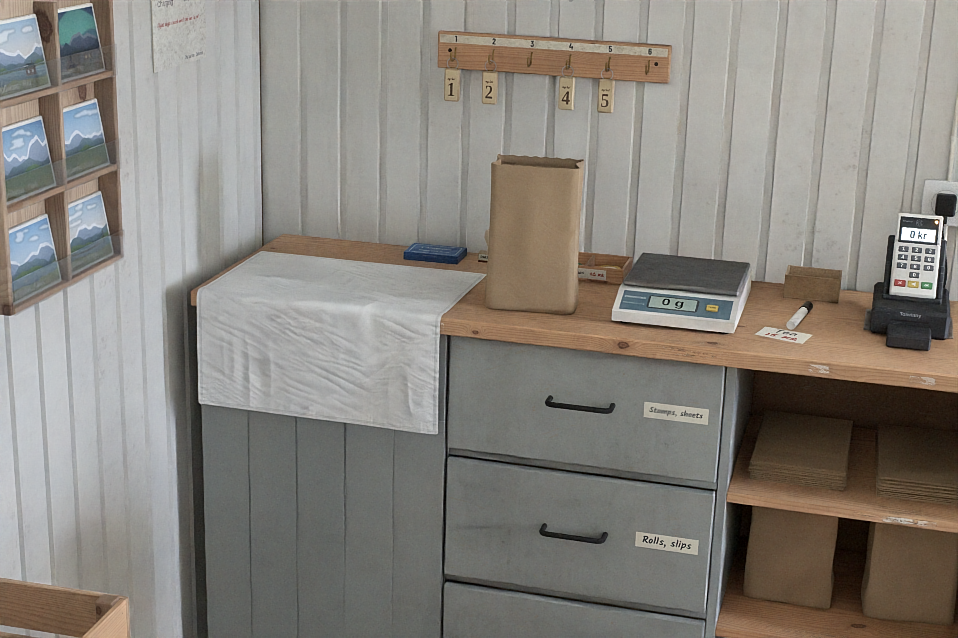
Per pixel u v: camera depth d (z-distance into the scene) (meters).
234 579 2.965
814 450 2.763
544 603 2.803
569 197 2.648
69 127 2.375
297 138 3.136
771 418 2.908
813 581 2.804
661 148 2.944
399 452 2.793
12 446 2.370
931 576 2.746
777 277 2.957
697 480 2.675
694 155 2.931
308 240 3.142
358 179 3.126
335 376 2.753
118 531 2.729
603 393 2.656
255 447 2.869
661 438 2.651
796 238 2.925
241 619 2.988
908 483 2.647
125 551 2.764
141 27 2.613
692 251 2.986
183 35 2.759
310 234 3.189
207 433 2.888
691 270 2.782
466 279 2.903
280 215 3.195
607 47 2.892
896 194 2.853
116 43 2.535
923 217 2.704
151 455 2.825
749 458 2.815
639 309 2.655
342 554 2.886
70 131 2.377
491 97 2.950
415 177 3.093
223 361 2.804
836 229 2.901
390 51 3.031
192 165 2.861
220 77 2.938
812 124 2.857
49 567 2.520
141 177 2.671
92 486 2.618
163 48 2.690
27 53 2.232
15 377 2.344
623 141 2.960
